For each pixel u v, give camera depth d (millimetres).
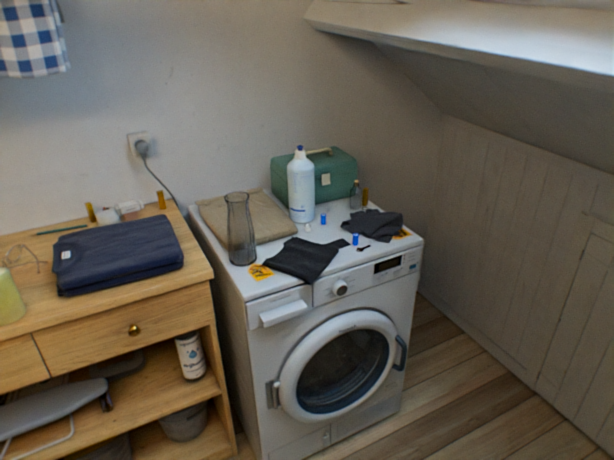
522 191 1724
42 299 1098
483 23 917
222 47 1428
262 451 1500
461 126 1903
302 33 1531
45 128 1297
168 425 1561
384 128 1885
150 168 1497
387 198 2081
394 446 1701
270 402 1394
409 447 1697
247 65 1492
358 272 1311
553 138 1426
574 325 1648
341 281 1283
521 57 820
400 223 1428
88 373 1533
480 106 1586
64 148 1346
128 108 1379
